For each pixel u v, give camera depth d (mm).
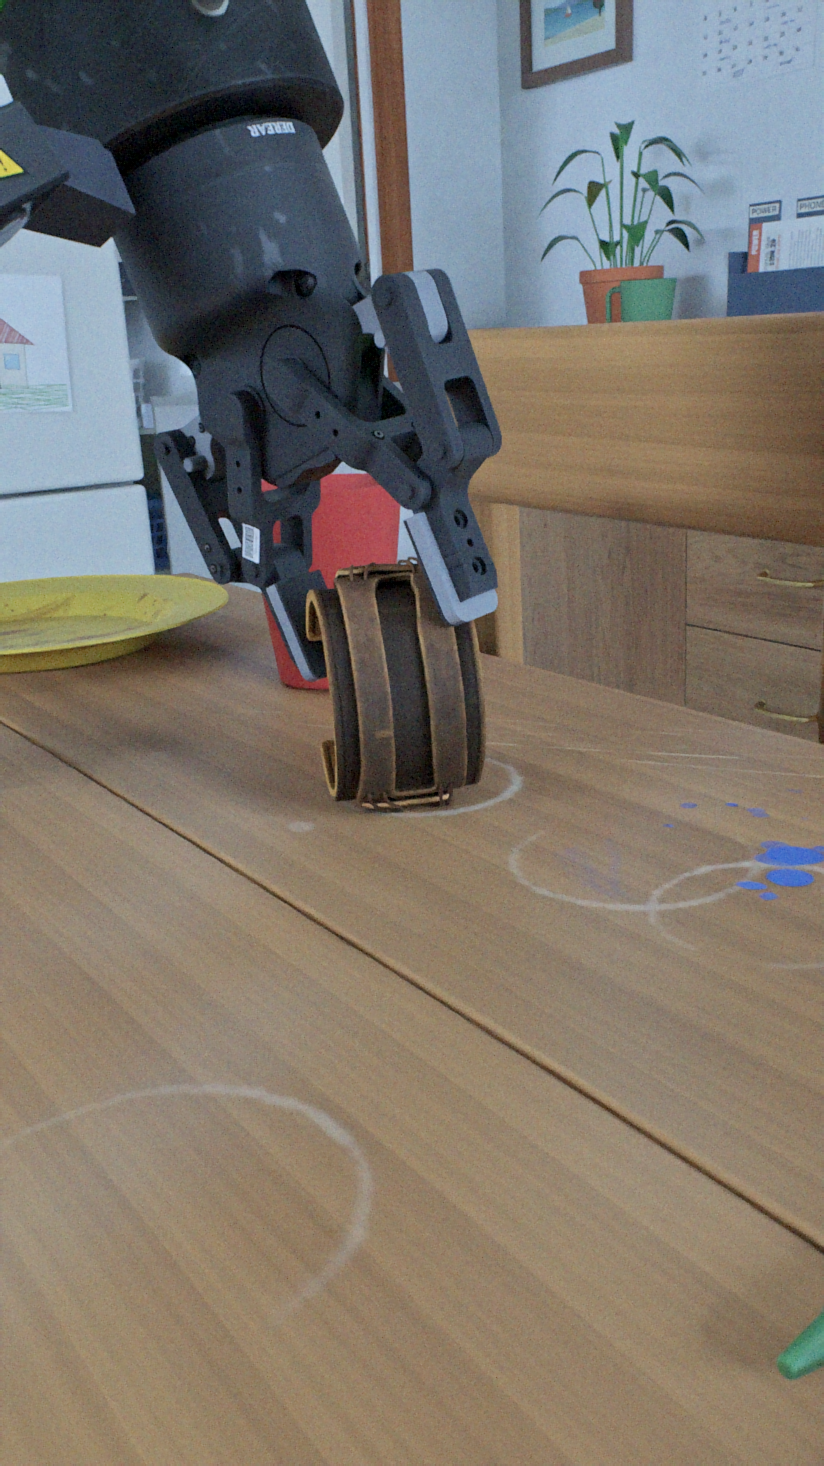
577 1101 286
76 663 682
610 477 718
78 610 790
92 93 411
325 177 442
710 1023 314
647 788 469
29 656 664
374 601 442
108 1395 217
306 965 353
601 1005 325
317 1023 324
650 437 686
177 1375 220
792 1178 259
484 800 466
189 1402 214
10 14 420
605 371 705
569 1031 314
